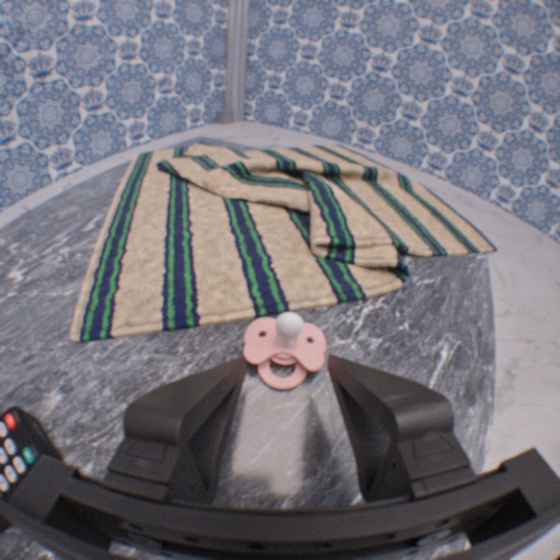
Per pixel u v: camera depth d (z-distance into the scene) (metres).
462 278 0.245
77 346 0.154
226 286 0.205
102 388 0.137
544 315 0.218
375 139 0.523
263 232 0.260
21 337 0.148
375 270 0.234
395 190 0.378
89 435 0.114
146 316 0.176
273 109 0.607
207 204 0.293
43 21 0.179
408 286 0.228
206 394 0.082
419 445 0.057
